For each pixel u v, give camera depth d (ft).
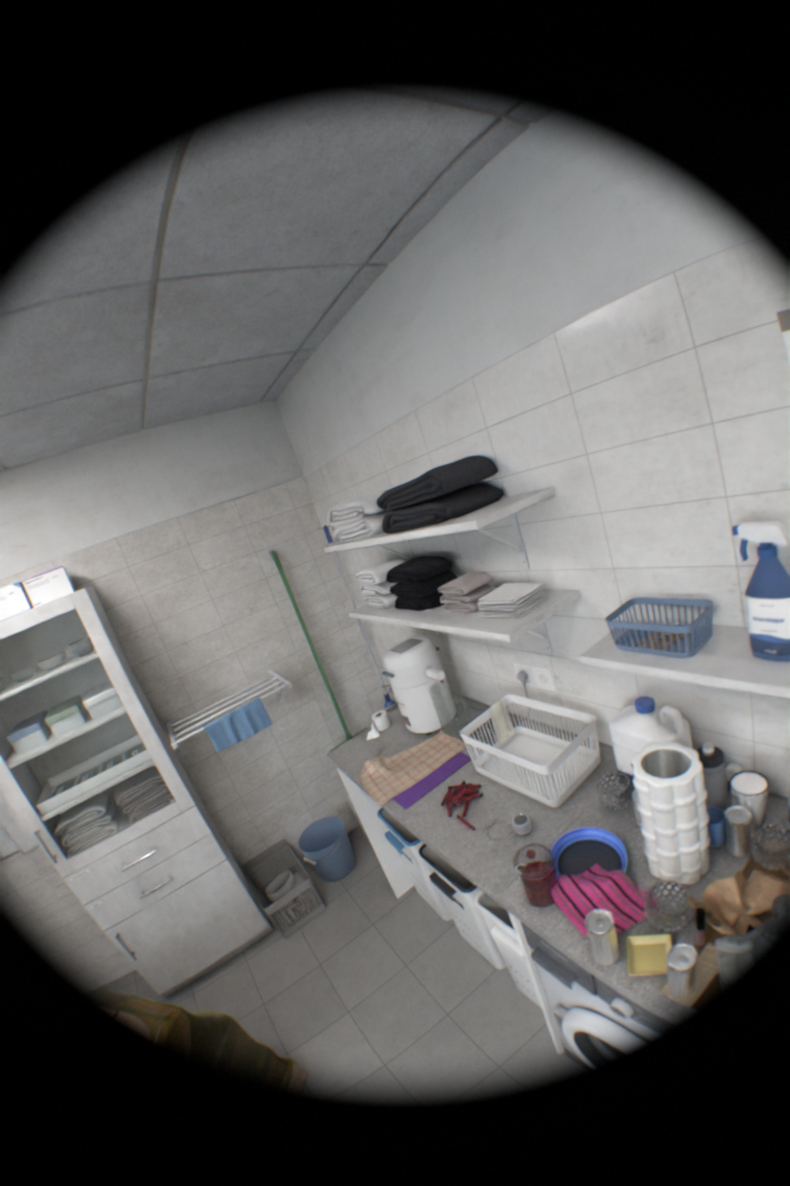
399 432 5.332
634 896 2.866
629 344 2.861
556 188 2.748
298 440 7.773
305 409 7.102
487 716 5.004
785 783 3.064
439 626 4.437
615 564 3.676
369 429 5.866
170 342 4.340
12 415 4.299
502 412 3.994
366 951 6.123
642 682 3.903
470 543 5.086
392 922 6.499
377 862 7.826
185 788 6.065
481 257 3.492
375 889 7.236
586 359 3.158
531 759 4.728
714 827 2.926
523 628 3.707
